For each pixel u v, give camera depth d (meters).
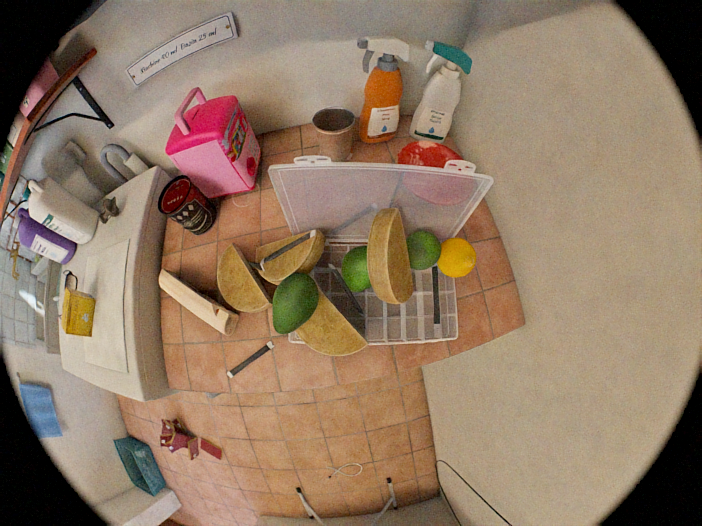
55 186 0.142
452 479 0.660
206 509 0.609
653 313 0.073
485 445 0.452
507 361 0.407
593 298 0.187
